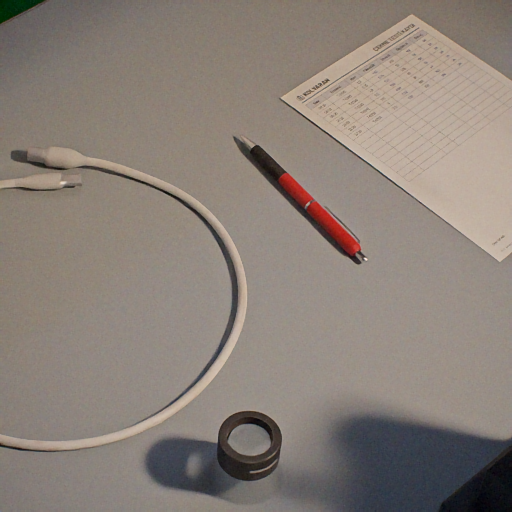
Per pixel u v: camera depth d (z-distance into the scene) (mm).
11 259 1004
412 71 1144
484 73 1148
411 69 1146
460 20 1189
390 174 1072
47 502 884
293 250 1023
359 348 972
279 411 937
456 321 991
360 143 1090
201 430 924
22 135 1079
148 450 913
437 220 1048
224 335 973
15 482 892
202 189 1054
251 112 1107
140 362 955
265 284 1002
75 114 1096
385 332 982
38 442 904
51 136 1080
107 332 969
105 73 1126
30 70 1124
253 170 1069
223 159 1074
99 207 1038
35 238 1017
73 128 1086
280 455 916
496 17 1194
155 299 989
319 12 1185
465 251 1031
